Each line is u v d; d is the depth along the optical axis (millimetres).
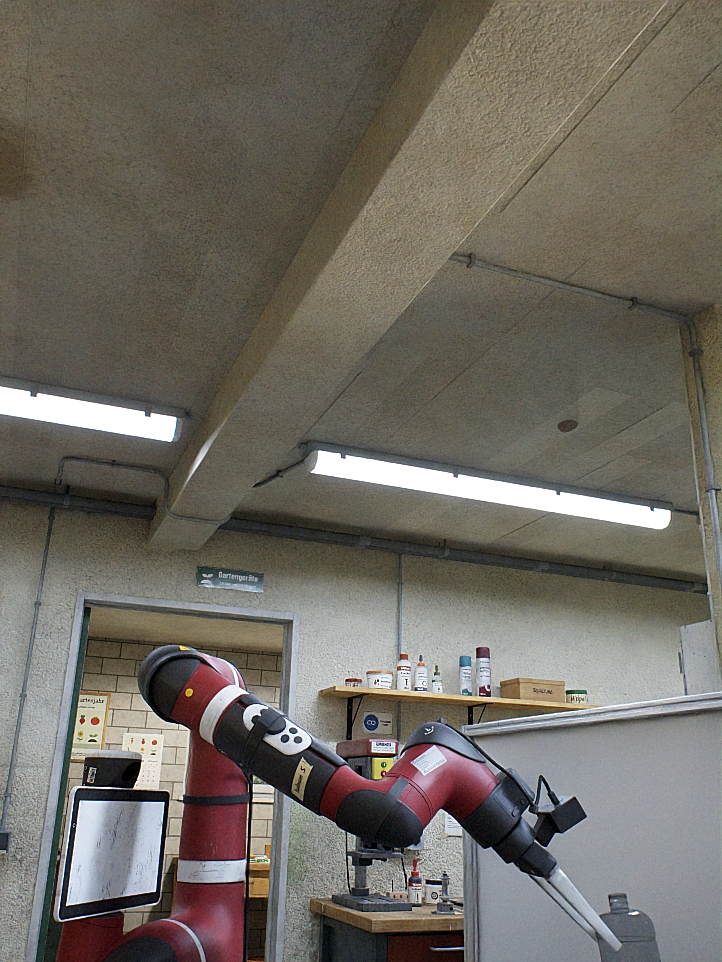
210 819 1360
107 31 1438
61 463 3260
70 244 1998
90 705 6467
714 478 2064
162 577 3718
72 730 3534
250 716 1224
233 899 1334
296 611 3893
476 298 2165
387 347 2409
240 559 3871
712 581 2019
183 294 2185
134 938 1171
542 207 1830
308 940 3468
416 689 3842
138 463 3301
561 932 2099
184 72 1514
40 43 1465
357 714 3843
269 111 1596
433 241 1672
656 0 1162
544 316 2237
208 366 2544
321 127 1630
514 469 3257
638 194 1784
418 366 2511
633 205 1817
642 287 2100
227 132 1650
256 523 3787
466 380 2585
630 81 1507
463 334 2333
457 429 2921
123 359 2518
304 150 1689
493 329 2305
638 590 4639
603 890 1987
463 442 3025
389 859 3687
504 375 2549
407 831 1123
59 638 3486
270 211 1867
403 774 1170
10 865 3176
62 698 3417
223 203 1847
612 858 1976
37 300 2229
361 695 3721
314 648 3868
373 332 2001
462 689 3922
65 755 3495
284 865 3522
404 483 3147
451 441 3019
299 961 3431
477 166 1473
